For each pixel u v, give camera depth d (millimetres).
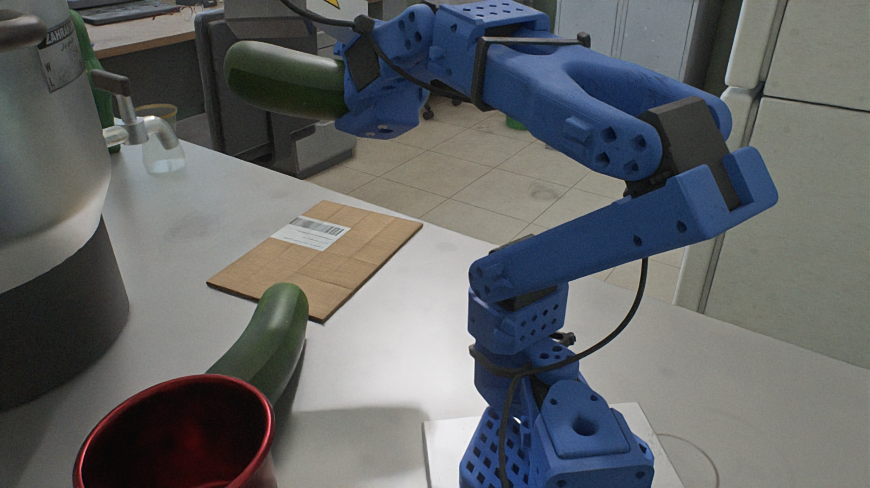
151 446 324
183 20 2248
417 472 364
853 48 912
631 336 472
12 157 346
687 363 445
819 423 395
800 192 1037
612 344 464
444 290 528
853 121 950
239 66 413
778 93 994
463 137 3286
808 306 1108
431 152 3103
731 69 1020
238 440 340
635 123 212
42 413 407
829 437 385
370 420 400
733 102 1039
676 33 2536
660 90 246
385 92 357
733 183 223
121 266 565
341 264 558
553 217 2487
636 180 228
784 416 400
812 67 952
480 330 333
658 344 464
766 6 953
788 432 389
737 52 1004
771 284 1131
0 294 377
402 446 381
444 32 280
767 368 440
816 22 925
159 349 463
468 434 376
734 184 223
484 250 585
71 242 407
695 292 1227
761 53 986
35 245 374
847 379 430
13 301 384
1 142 338
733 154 220
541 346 334
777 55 972
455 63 280
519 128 3372
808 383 427
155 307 509
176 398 323
